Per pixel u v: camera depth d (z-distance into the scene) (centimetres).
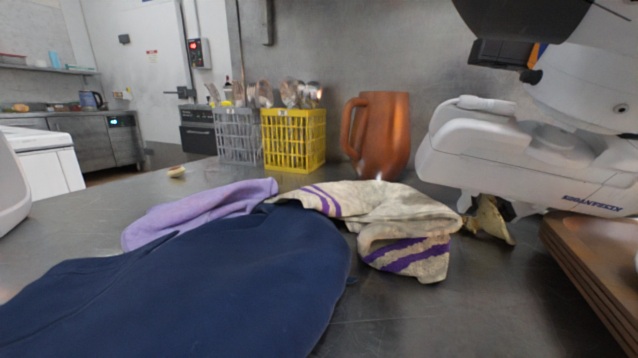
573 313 17.5
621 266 19.8
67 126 261.7
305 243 19.5
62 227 28.2
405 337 15.6
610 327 14.2
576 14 7.7
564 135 20.5
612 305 14.3
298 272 15.9
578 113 15.4
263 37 58.6
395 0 48.0
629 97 13.7
